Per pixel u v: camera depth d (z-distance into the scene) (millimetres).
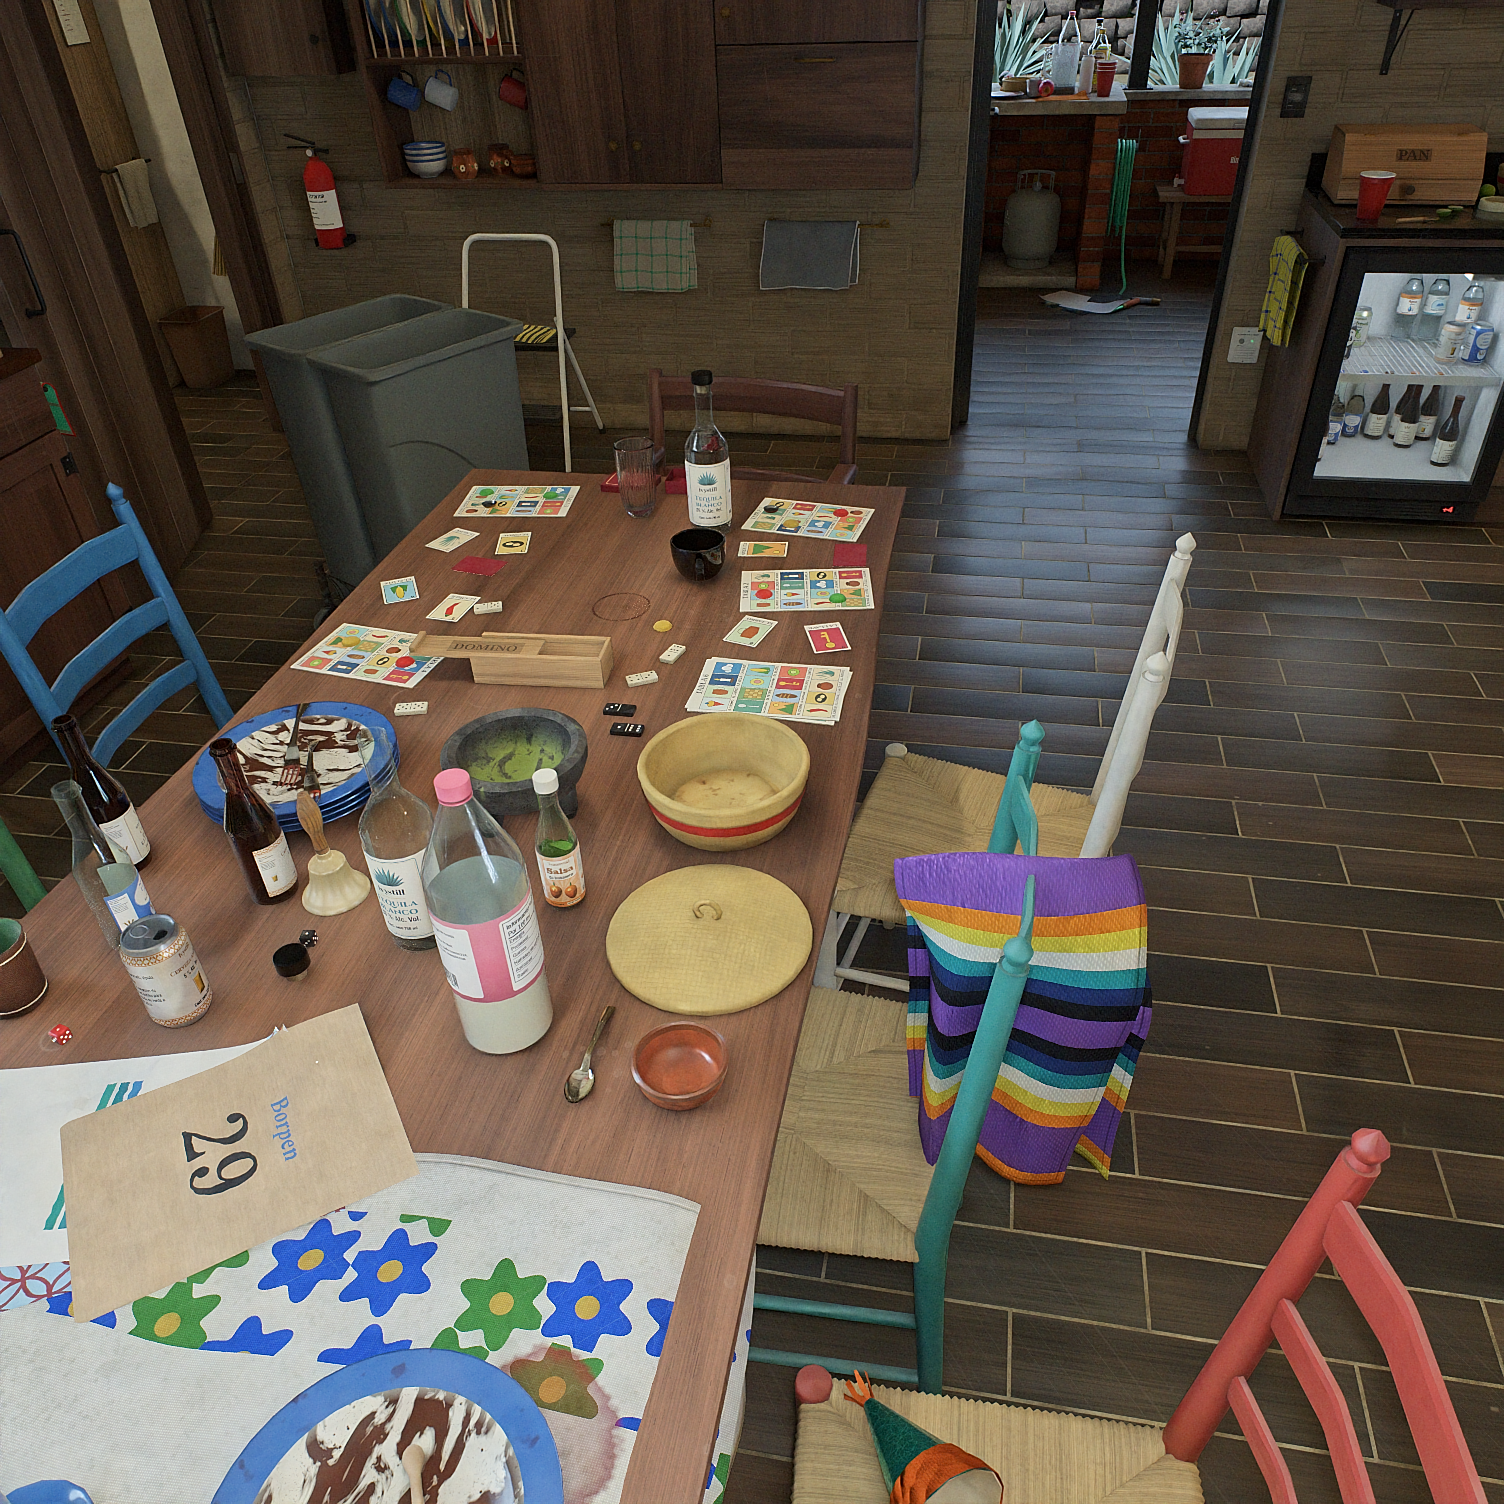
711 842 1483
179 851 1546
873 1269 1850
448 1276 1049
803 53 3696
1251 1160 1985
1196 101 6301
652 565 2171
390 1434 933
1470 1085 2093
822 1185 1466
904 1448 1146
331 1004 1319
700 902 1348
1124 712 1931
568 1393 958
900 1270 1847
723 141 3887
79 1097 1221
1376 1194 1926
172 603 2162
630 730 1724
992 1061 1164
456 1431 931
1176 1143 2016
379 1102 1206
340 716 1705
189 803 1629
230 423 5081
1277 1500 1024
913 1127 1530
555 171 4038
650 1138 1161
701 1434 935
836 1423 1235
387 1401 944
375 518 3111
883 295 4369
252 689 3311
